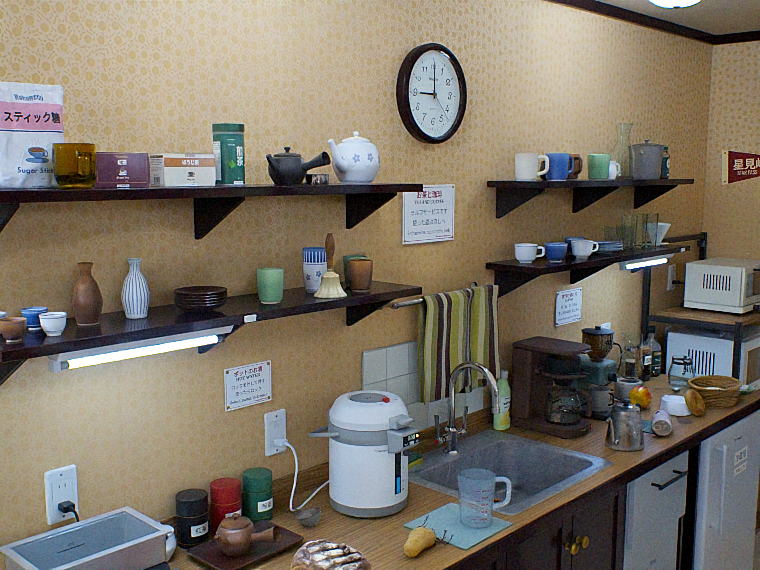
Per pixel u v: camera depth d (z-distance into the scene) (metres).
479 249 2.845
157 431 1.990
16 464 1.748
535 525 2.141
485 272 2.883
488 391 2.968
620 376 3.647
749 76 3.943
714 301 3.659
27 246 1.719
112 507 1.922
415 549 1.923
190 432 2.059
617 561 2.607
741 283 3.578
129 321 1.749
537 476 2.726
